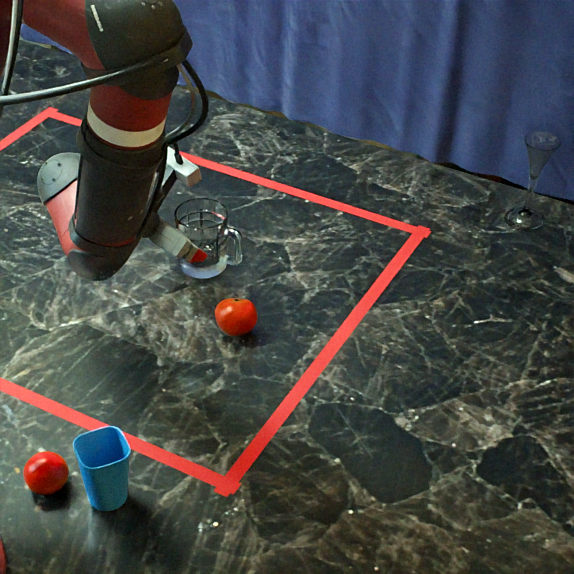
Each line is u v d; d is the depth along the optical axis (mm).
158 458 1496
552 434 1549
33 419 1546
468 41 1929
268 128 2175
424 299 1774
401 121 2083
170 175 1648
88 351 1658
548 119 1931
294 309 1747
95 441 1408
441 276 1822
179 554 1373
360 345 1685
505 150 2023
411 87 2032
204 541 1390
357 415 1569
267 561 1369
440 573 1361
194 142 2128
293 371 1636
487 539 1404
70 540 1386
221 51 2204
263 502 1441
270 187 2013
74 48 1165
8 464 1481
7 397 1579
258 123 2189
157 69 1147
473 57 1943
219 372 1630
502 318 1743
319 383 1617
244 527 1409
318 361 1654
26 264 1819
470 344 1693
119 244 1409
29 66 2348
